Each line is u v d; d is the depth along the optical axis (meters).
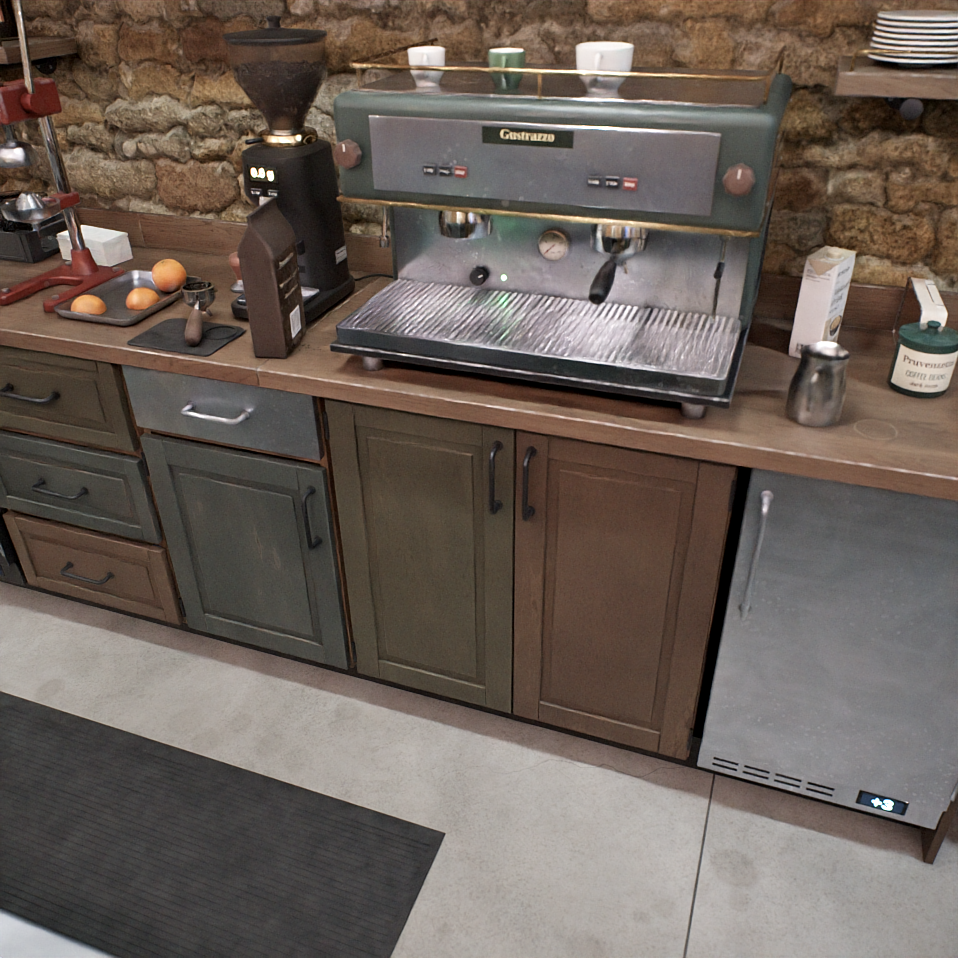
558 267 1.641
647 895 1.690
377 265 2.083
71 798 1.896
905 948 1.595
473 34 1.788
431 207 1.471
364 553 1.841
